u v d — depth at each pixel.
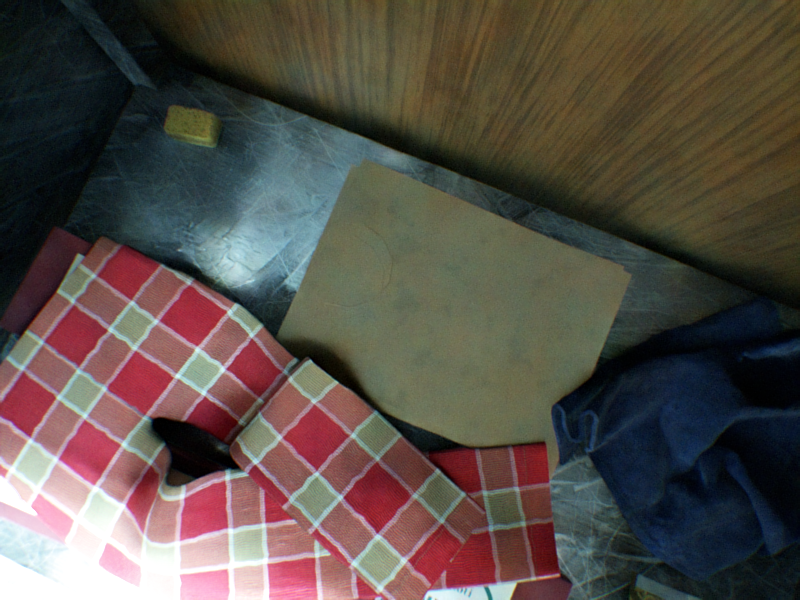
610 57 0.361
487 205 0.595
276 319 0.580
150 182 0.601
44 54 0.506
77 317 0.529
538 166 0.544
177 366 0.532
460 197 0.597
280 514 0.503
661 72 0.354
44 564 0.547
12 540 0.550
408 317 0.543
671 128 0.405
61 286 0.533
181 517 0.473
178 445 0.558
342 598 0.489
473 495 0.511
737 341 0.563
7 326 0.532
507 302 0.545
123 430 0.515
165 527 0.467
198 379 0.544
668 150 0.432
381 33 0.437
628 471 0.543
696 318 0.577
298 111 0.649
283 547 0.499
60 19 0.507
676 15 0.307
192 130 0.584
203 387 0.548
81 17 0.504
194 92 0.615
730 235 0.519
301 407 0.517
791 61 0.304
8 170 0.519
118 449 0.512
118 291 0.532
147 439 0.514
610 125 0.432
